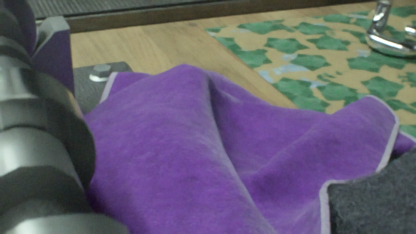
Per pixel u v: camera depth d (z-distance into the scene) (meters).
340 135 0.331
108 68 0.400
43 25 0.331
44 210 0.155
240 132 0.356
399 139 0.351
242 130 0.357
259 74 0.454
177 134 0.283
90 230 0.145
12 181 0.153
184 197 0.257
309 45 0.513
